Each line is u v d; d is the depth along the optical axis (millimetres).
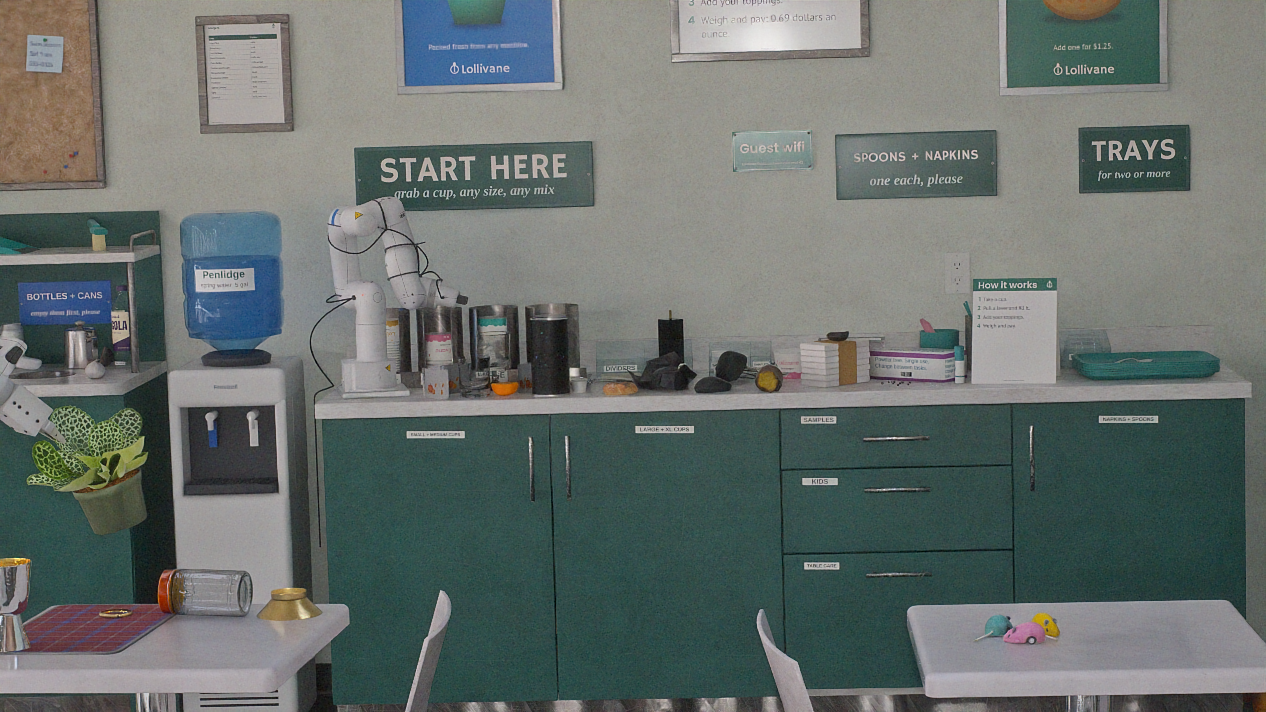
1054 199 7635
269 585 7360
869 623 7193
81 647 4833
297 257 7741
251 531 7346
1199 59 7578
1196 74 7583
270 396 7306
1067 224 7640
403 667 7258
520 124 7676
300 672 7448
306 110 7697
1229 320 7649
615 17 7633
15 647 4820
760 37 7612
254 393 7307
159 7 7684
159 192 7738
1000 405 7119
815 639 7204
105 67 7708
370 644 7255
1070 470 7129
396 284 7318
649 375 7318
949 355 7254
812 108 7637
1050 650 4605
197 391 7313
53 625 5035
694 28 7617
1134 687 4437
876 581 7181
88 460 4643
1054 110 7609
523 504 7199
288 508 7344
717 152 7660
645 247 7697
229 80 7687
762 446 7157
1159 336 7641
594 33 7640
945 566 7169
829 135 7643
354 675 7266
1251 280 7635
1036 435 7123
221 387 7309
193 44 7691
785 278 7689
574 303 7722
